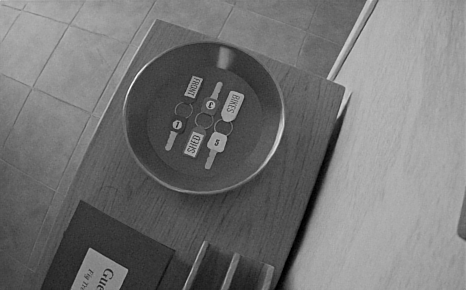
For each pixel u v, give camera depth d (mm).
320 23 1542
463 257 123
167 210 507
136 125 516
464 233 104
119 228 480
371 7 614
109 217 484
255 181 520
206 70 558
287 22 1538
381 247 216
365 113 415
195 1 1561
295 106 552
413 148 227
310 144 537
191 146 524
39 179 1331
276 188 518
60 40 1506
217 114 541
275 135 506
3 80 1449
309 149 534
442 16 241
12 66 1468
